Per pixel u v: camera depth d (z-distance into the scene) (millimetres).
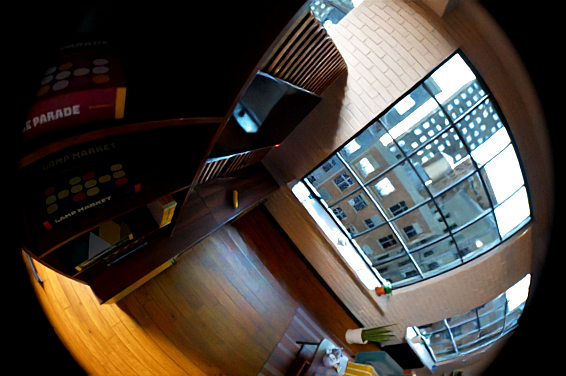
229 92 379
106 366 458
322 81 1250
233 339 1284
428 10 745
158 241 947
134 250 796
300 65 876
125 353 661
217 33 334
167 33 332
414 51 990
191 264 1461
